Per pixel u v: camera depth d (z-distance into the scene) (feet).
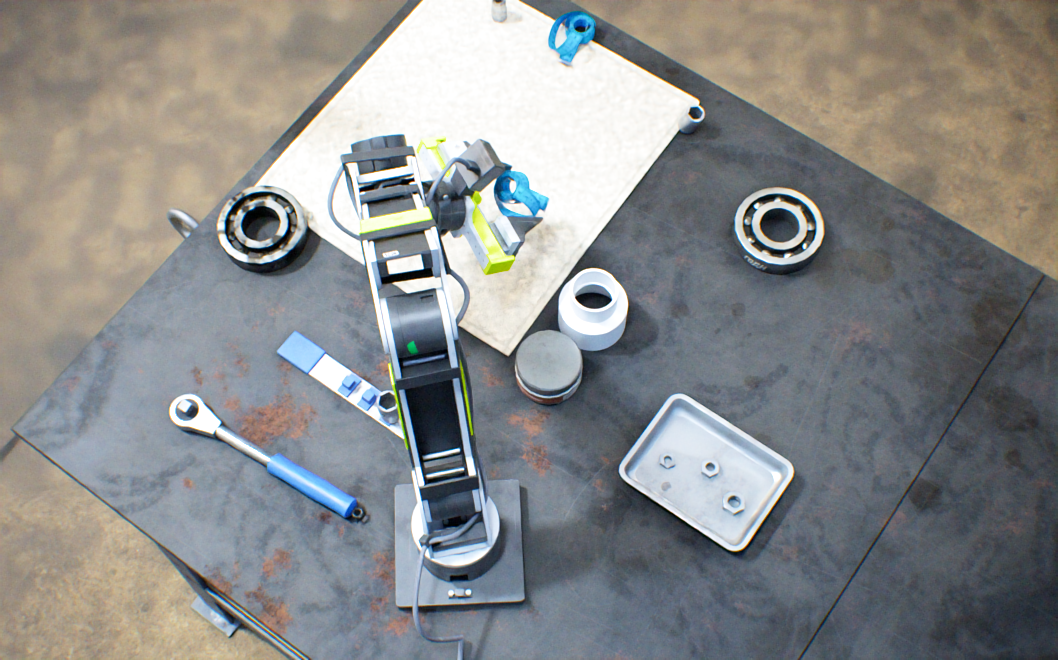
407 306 4.261
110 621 8.060
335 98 6.193
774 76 9.594
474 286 5.794
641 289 5.795
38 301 8.936
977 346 5.669
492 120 6.134
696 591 5.261
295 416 5.576
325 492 5.357
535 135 6.099
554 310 5.759
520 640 5.191
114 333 5.739
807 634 5.187
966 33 9.733
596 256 5.862
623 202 5.969
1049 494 5.401
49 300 8.938
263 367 5.667
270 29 9.811
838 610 5.223
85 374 5.663
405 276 4.495
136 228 9.152
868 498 5.405
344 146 6.087
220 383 5.640
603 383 5.621
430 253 4.196
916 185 9.219
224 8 9.895
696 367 5.645
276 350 5.698
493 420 5.560
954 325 5.709
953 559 5.298
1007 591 5.243
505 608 5.243
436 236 4.333
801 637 5.182
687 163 6.047
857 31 9.746
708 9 9.838
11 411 8.618
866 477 5.441
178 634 8.025
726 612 5.226
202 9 9.894
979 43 9.695
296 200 5.871
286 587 5.285
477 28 6.343
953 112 9.457
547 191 5.980
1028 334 5.689
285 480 5.411
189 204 9.223
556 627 5.210
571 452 5.500
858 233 5.894
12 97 9.602
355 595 5.269
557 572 5.298
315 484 5.368
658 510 5.396
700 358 5.661
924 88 9.541
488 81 6.221
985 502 5.391
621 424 5.546
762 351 5.671
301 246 5.852
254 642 8.002
